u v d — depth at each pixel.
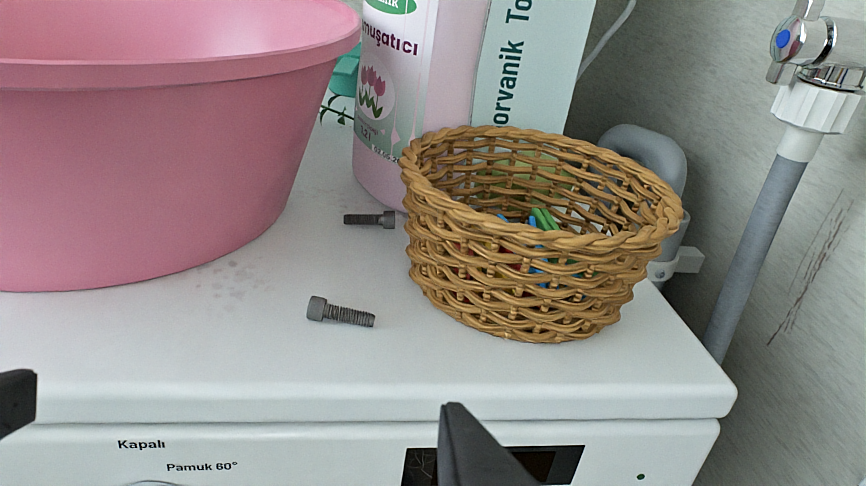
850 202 0.341
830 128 0.293
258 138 0.290
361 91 0.408
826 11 0.363
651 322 0.332
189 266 0.315
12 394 0.124
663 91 0.536
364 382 0.262
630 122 0.592
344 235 0.372
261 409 0.255
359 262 0.347
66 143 0.230
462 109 0.377
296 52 0.263
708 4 0.477
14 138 0.222
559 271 0.264
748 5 0.431
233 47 0.456
